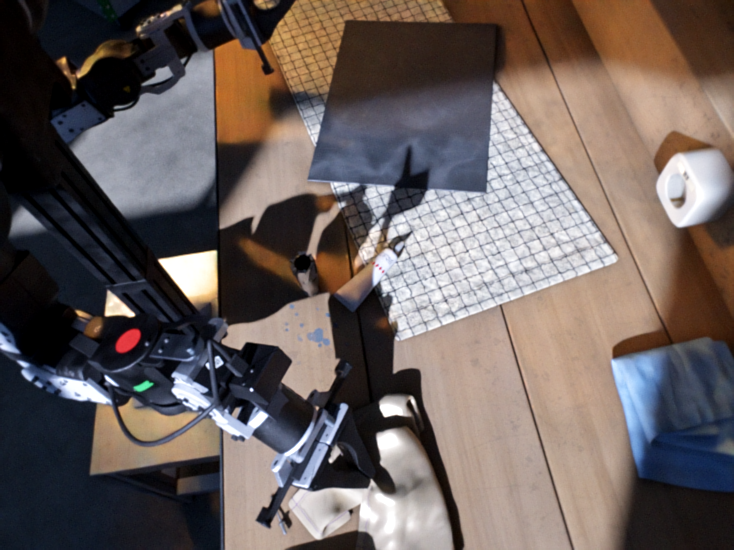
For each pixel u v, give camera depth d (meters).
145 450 1.058
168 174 1.998
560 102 0.838
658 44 0.716
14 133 0.524
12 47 0.534
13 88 0.524
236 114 0.888
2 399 1.646
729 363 0.617
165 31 0.755
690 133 0.680
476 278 0.707
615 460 0.596
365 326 0.695
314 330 0.699
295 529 0.593
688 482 0.577
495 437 0.618
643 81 0.762
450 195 0.771
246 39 0.784
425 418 0.635
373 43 0.926
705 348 0.624
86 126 0.804
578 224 0.731
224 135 0.869
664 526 0.563
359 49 0.922
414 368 0.664
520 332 0.673
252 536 0.593
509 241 0.728
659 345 0.650
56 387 0.618
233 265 0.755
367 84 0.883
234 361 0.440
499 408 0.632
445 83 0.868
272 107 0.888
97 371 0.561
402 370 0.664
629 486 0.583
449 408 0.638
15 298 0.521
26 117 0.537
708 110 0.641
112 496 1.486
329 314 0.707
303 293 0.725
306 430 0.530
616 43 0.817
